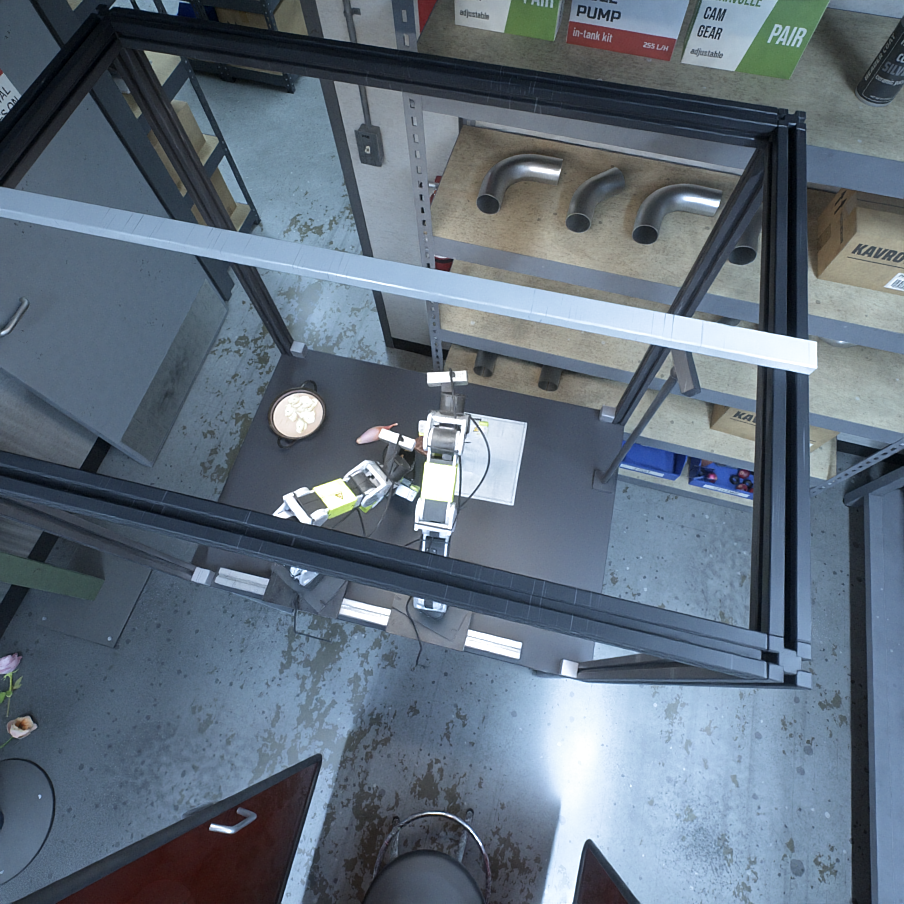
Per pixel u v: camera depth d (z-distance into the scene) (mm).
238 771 2059
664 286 1330
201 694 2163
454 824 1993
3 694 2145
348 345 2811
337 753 2083
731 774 2057
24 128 776
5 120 780
